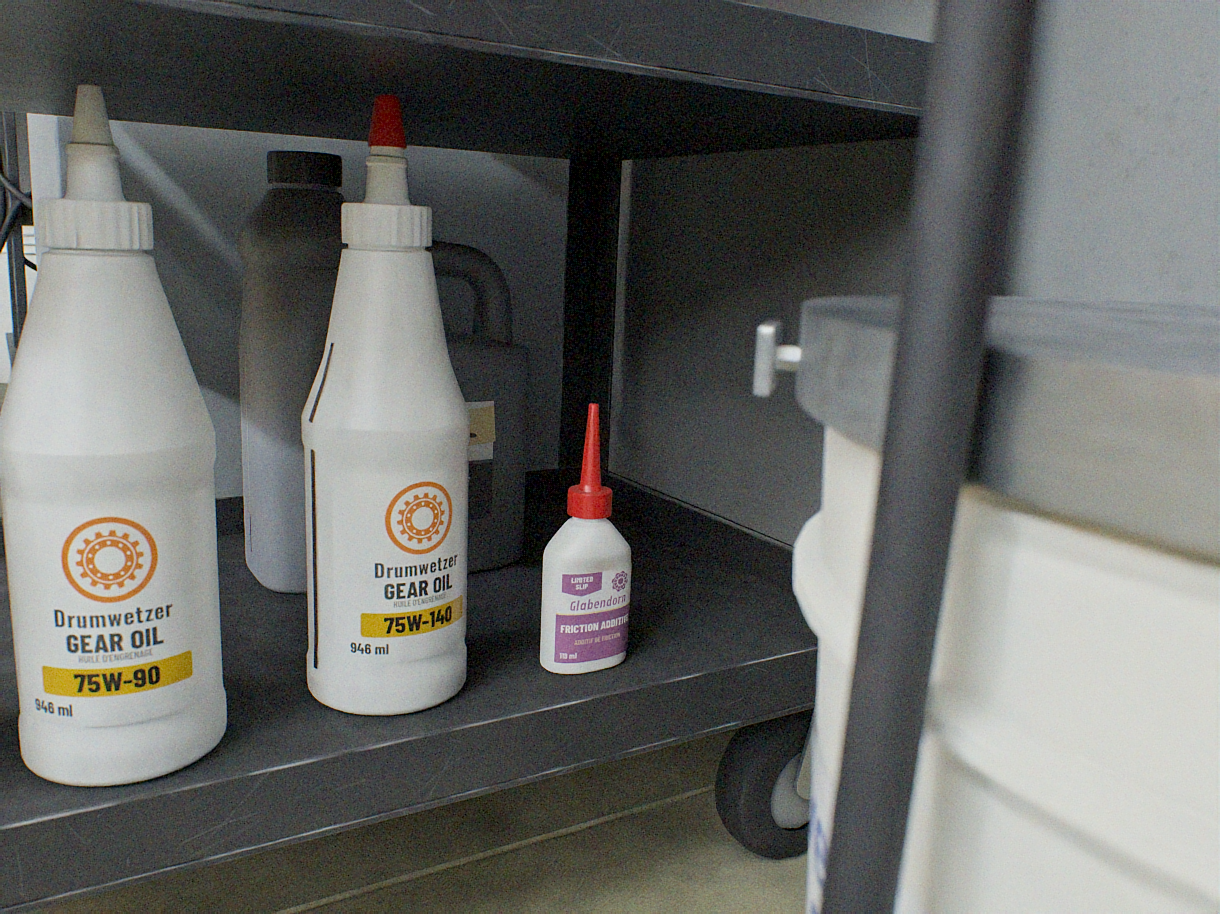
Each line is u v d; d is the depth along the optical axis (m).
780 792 0.609
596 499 0.554
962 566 0.159
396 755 0.425
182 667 0.439
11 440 0.403
